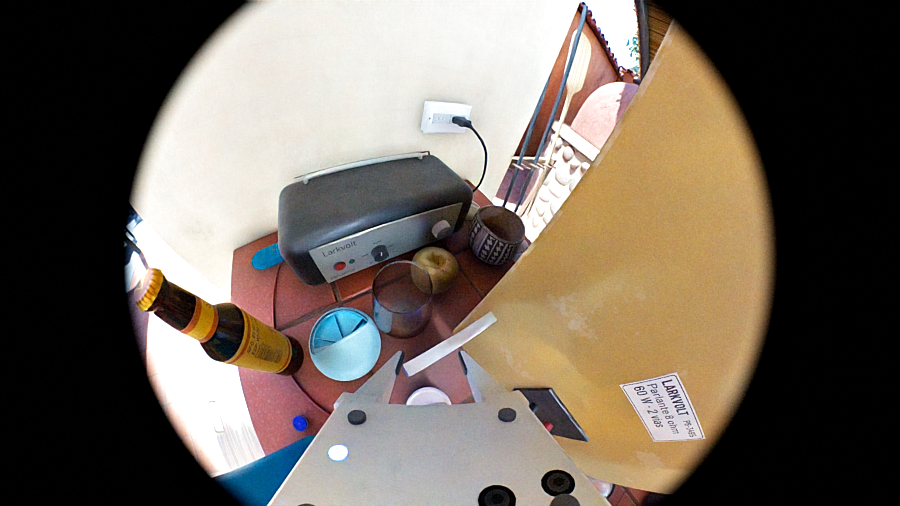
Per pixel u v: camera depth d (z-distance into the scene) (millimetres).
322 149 278
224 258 258
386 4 127
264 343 131
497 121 458
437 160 360
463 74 299
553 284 107
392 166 313
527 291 128
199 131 97
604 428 89
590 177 68
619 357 77
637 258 61
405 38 191
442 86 304
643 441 57
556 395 130
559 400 127
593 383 95
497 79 340
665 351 52
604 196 66
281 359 157
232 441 170
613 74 2096
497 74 328
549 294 112
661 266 52
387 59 211
